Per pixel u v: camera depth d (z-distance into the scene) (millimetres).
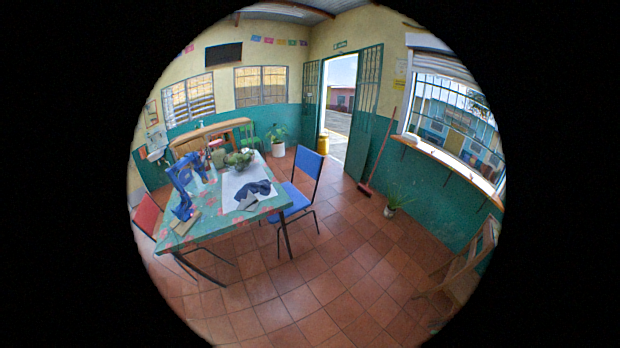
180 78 958
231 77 1610
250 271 909
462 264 475
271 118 2584
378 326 551
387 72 1123
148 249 598
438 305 524
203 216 472
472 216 729
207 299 577
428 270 869
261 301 714
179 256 377
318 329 577
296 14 893
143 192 1086
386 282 866
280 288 833
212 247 1003
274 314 646
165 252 277
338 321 629
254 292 764
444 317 318
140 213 307
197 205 519
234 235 1178
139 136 799
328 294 819
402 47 766
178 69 811
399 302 687
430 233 1253
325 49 1692
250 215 522
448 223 1025
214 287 692
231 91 1779
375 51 1069
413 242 1182
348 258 1091
